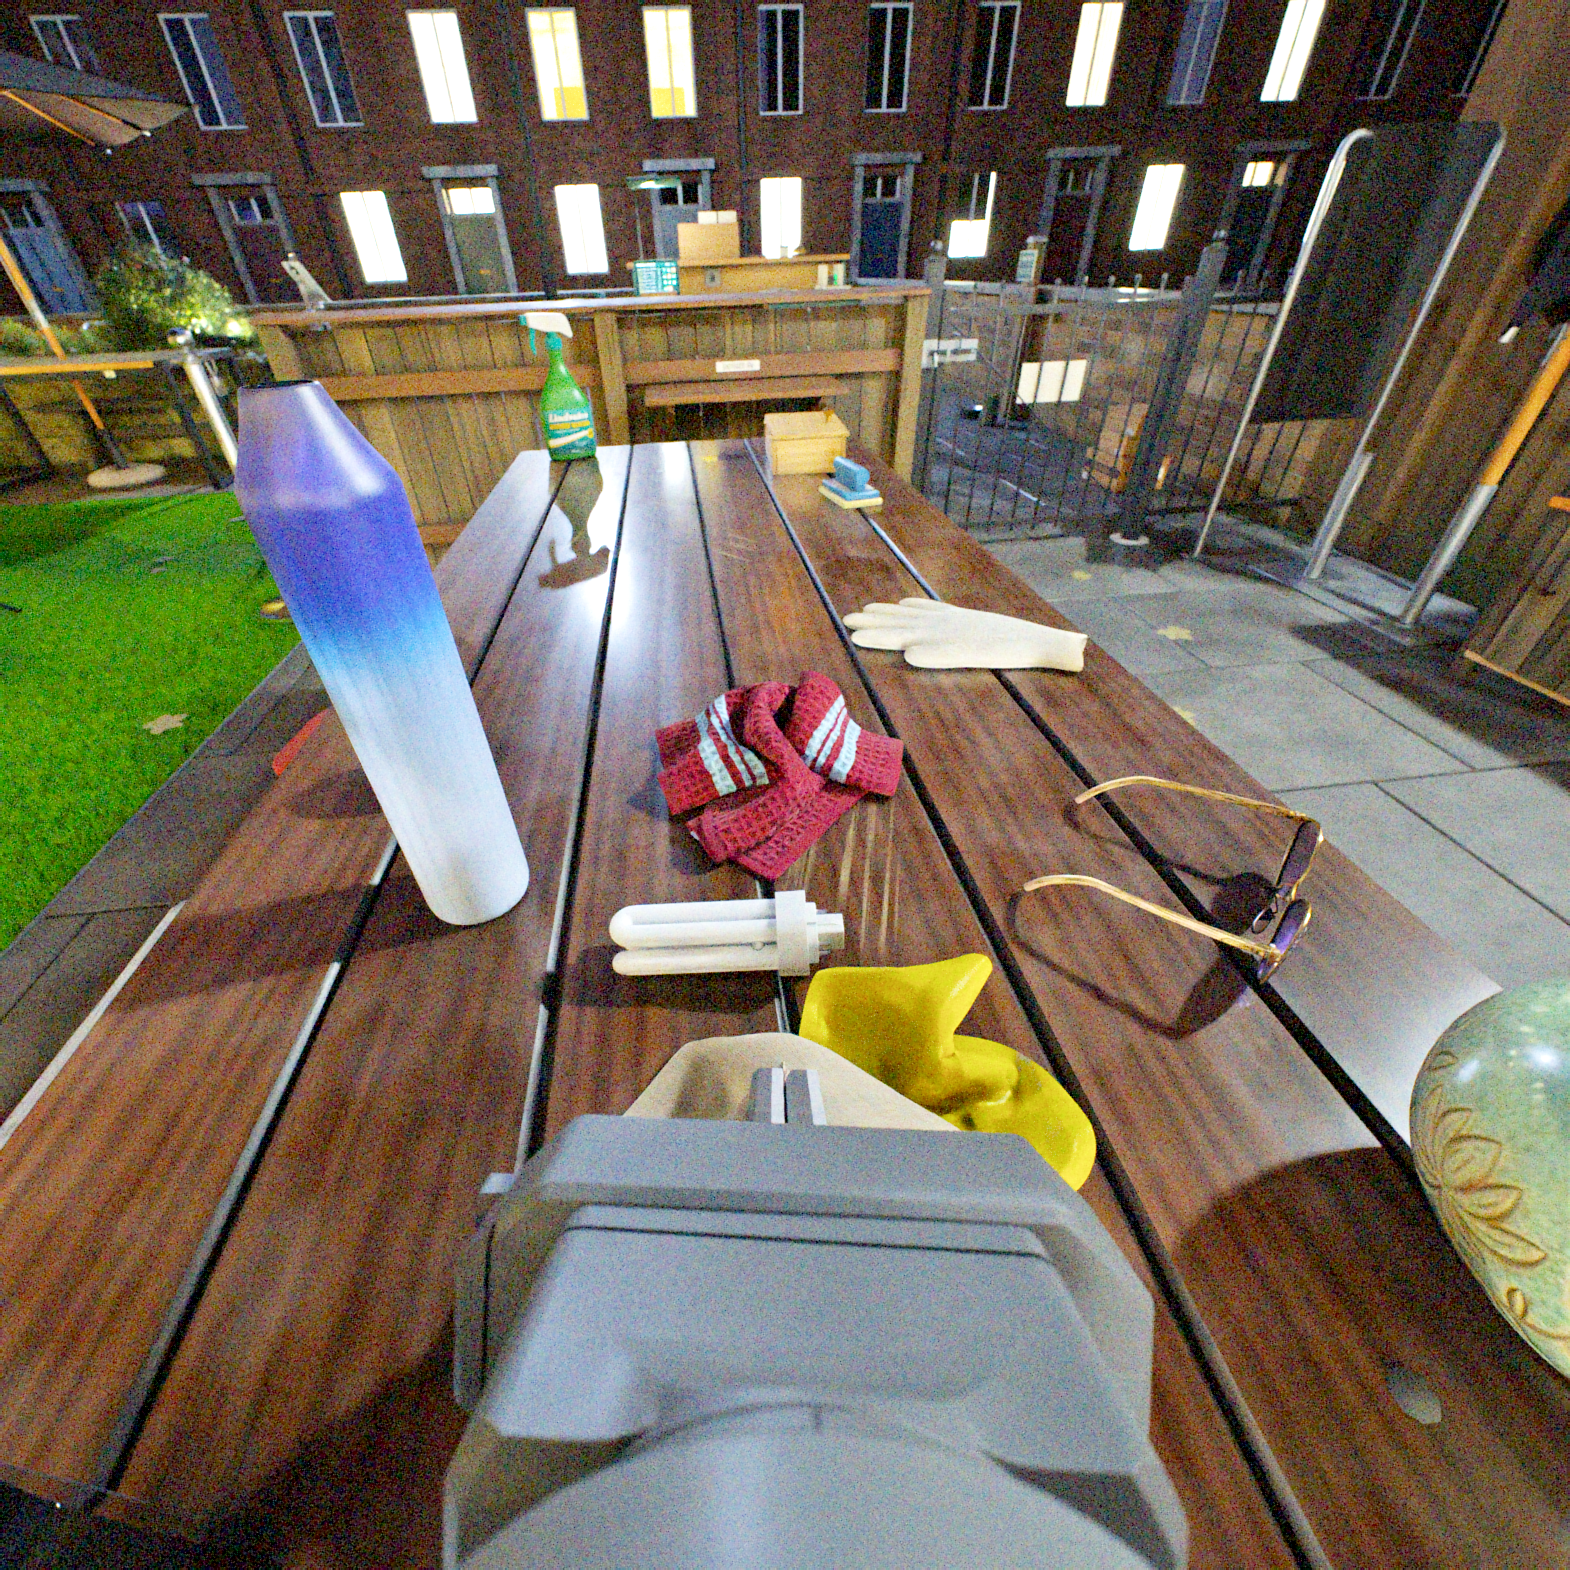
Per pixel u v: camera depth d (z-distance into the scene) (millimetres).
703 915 380
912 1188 118
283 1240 290
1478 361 2385
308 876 468
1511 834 1521
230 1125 331
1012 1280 101
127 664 2455
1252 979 382
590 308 2347
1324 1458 228
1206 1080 333
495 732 608
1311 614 2464
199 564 3312
